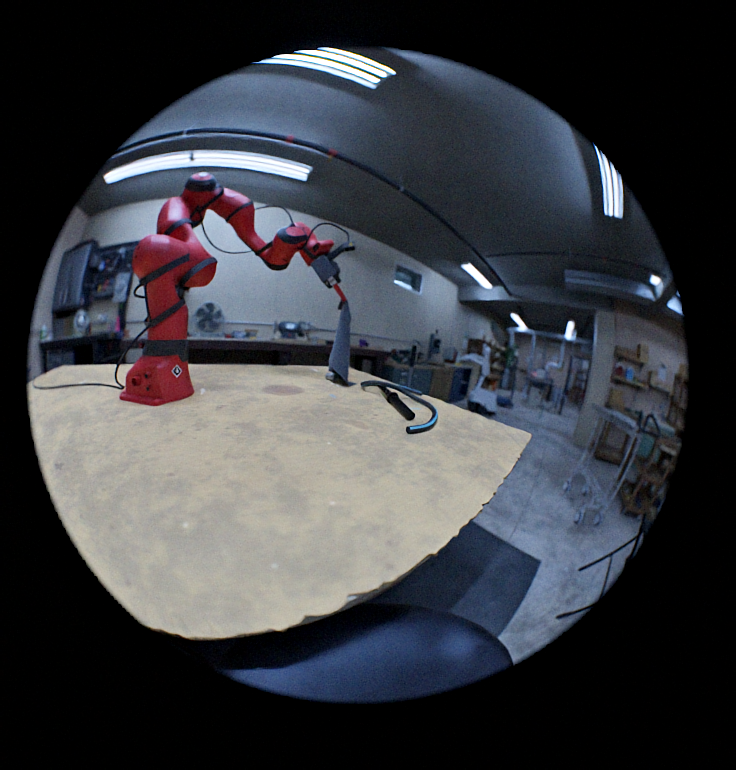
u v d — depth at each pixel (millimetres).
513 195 930
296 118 500
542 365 5867
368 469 246
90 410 137
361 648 70
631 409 925
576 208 531
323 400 506
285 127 579
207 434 248
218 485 161
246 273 1890
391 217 1992
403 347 3524
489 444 333
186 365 366
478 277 3179
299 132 665
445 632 80
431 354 3695
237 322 1973
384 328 3185
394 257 2965
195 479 155
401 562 112
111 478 78
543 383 4078
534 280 2415
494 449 312
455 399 4147
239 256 1781
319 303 2493
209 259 349
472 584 499
